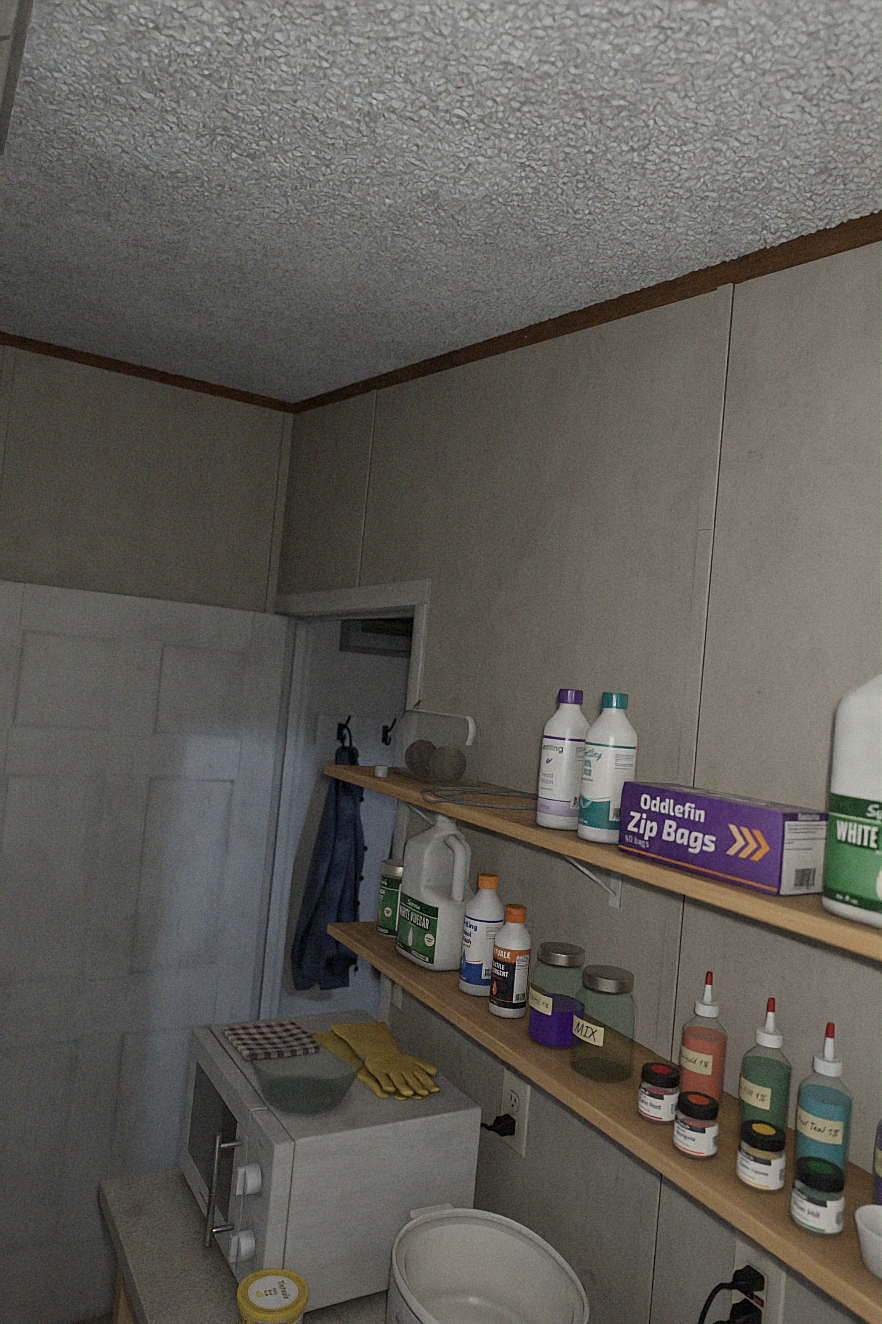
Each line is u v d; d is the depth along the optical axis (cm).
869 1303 79.6
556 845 116.9
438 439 208.1
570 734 122.8
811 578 117.0
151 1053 261.5
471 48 91.8
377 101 104.5
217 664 269.7
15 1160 243.2
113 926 255.2
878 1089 102.6
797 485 120.3
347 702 306.2
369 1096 149.4
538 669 166.2
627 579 147.5
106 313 216.5
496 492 184.4
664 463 142.7
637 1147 105.1
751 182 110.8
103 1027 254.2
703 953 126.3
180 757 264.2
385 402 235.0
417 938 162.6
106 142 125.4
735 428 130.6
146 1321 132.3
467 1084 172.9
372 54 95.6
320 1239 135.2
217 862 271.0
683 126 100.1
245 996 275.7
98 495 266.1
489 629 181.7
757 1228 90.1
